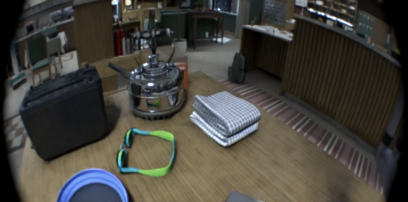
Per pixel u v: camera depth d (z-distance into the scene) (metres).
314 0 3.286
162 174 0.412
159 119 0.595
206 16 4.100
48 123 0.343
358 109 1.594
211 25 4.689
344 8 2.854
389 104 1.197
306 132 1.874
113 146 0.474
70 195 0.307
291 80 2.359
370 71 1.364
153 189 0.380
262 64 3.153
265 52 3.016
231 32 6.088
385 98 1.238
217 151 0.496
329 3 3.140
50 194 0.296
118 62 0.957
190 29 4.225
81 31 1.382
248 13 5.056
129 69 1.011
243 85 2.757
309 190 0.381
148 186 0.385
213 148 0.505
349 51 1.549
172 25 4.001
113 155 0.447
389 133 0.158
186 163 0.454
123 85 2.560
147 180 0.398
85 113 0.418
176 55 1.999
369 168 1.325
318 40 1.866
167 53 2.051
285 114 2.162
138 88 0.538
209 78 0.891
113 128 0.538
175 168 0.437
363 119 1.548
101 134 0.477
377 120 1.372
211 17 4.200
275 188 0.395
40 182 0.309
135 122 0.574
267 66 3.060
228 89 0.806
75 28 1.327
